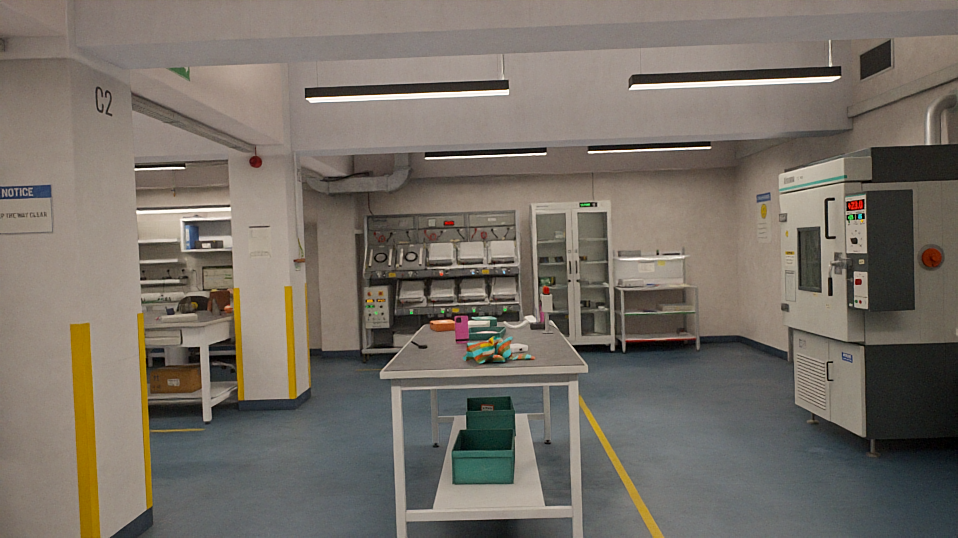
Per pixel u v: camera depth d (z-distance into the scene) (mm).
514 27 2898
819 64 5941
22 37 2889
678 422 5059
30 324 2922
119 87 3278
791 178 4736
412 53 3222
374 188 8448
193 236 8828
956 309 4039
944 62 4731
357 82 6034
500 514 2946
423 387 2938
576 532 2936
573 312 8417
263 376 5922
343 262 8764
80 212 2934
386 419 5460
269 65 5559
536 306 8424
